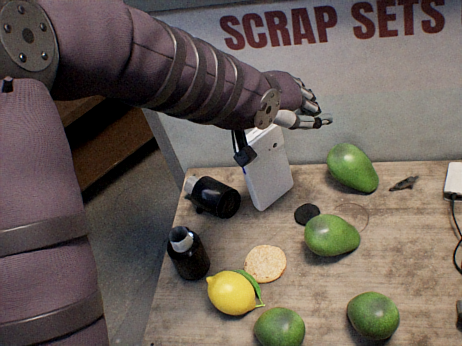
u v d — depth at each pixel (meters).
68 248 0.377
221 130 1.141
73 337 0.369
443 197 1.049
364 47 0.949
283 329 0.879
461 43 0.915
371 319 0.862
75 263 0.379
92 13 0.440
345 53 0.963
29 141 0.363
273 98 0.688
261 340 0.907
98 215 2.243
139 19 0.496
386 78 0.987
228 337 0.979
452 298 0.933
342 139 1.107
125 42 0.468
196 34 0.982
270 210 1.117
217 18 0.952
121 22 0.467
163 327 1.017
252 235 1.091
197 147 1.187
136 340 1.885
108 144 2.224
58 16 0.411
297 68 1.001
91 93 0.471
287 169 1.099
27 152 0.362
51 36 0.390
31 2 0.383
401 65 0.963
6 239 0.353
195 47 0.561
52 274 0.365
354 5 0.895
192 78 0.556
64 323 0.363
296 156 1.161
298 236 1.068
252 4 0.923
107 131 2.270
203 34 0.980
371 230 1.041
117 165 2.382
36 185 0.365
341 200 1.094
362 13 0.904
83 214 0.394
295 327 0.883
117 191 2.296
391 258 0.999
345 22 0.920
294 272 1.025
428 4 0.874
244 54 0.997
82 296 0.379
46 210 0.366
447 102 1.004
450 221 1.017
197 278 1.049
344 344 0.927
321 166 1.153
